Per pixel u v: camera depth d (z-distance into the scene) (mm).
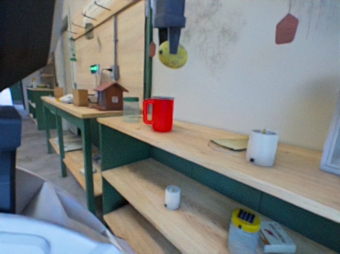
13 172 182
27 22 124
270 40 654
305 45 579
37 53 142
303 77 593
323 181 374
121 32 1449
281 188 339
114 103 1220
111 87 1184
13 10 111
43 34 141
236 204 822
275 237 602
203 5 848
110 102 1201
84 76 2259
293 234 656
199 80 918
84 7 1996
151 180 1009
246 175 389
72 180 1781
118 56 1532
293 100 621
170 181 1008
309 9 561
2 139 143
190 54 942
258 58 692
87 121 1070
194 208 783
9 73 128
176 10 396
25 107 5206
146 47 1171
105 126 1048
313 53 566
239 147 550
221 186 924
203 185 979
